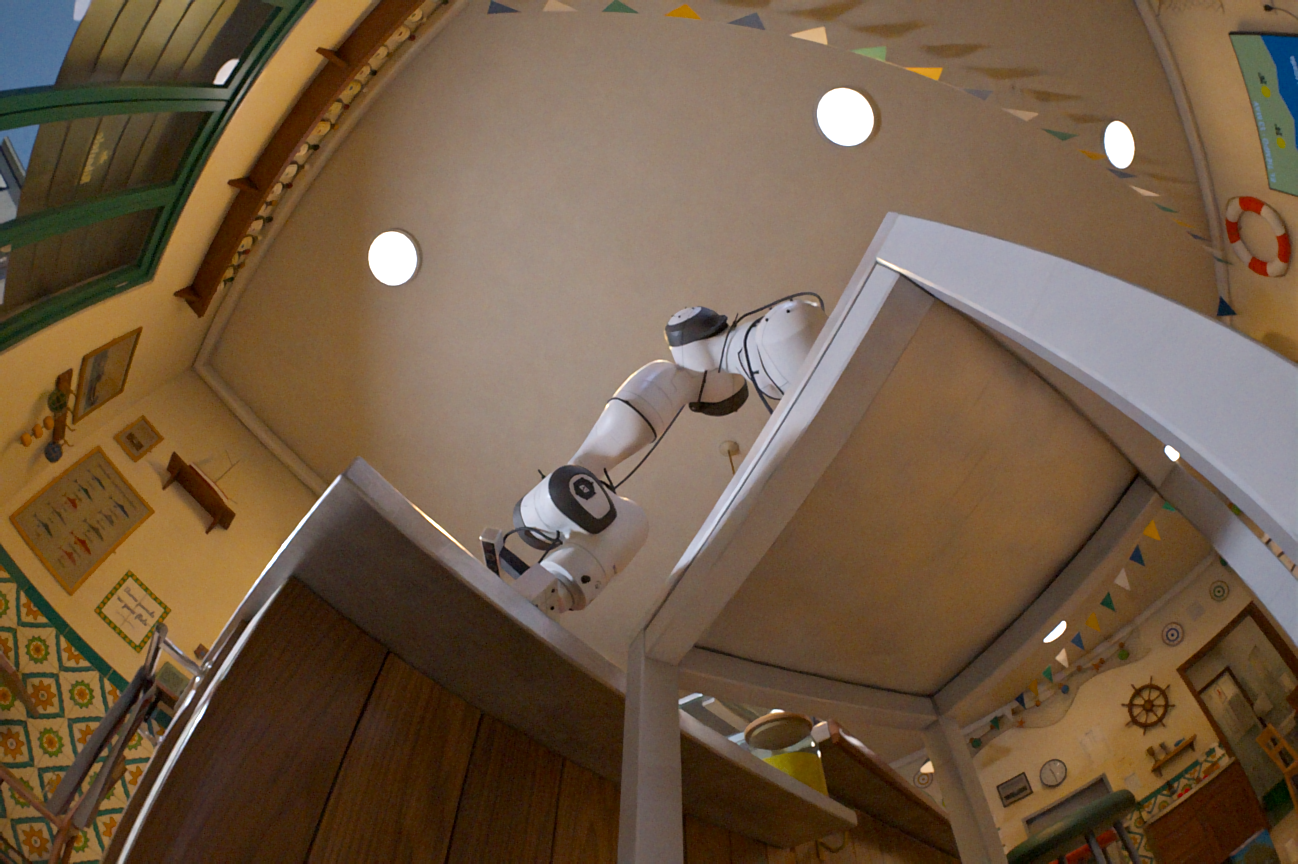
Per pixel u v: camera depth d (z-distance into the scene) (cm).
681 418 264.5
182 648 166.4
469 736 42.5
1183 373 7.5
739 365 84.1
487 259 224.3
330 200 206.2
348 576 36.8
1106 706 337.9
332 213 209.7
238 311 233.7
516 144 197.1
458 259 224.1
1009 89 165.6
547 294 233.0
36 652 99.4
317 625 36.6
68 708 101.9
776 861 66.0
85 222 87.4
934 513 33.9
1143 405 8.6
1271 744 201.6
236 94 110.8
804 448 28.0
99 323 125.7
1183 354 7.6
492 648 40.2
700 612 34.8
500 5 145.1
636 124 192.6
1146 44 128.1
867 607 38.9
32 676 92.8
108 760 23.9
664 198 209.4
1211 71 101.0
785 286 227.7
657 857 24.3
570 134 195.1
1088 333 10.8
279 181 173.3
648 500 291.1
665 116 190.4
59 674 105.3
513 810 40.4
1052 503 33.3
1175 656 304.1
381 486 34.4
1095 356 10.5
